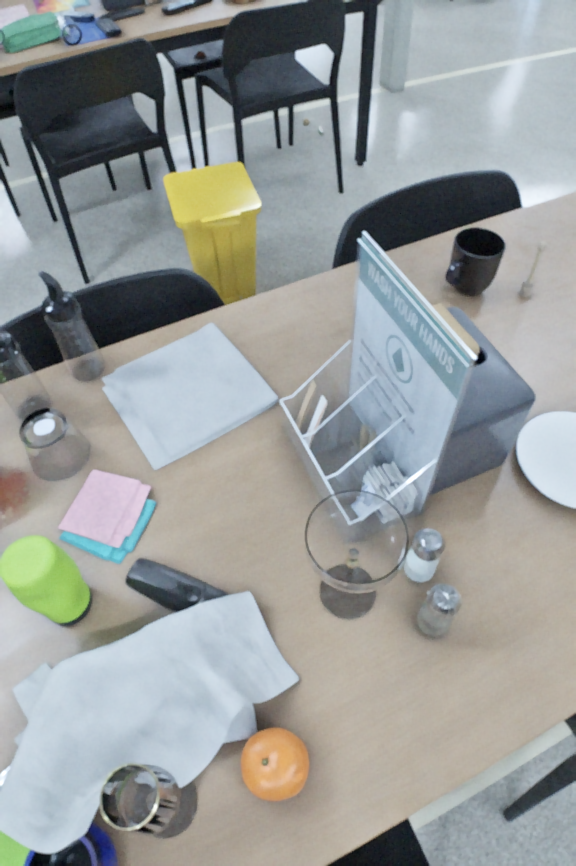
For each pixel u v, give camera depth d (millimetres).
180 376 915
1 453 842
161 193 2577
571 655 647
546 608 681
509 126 2879
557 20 3833
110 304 1000
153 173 2686
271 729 581
